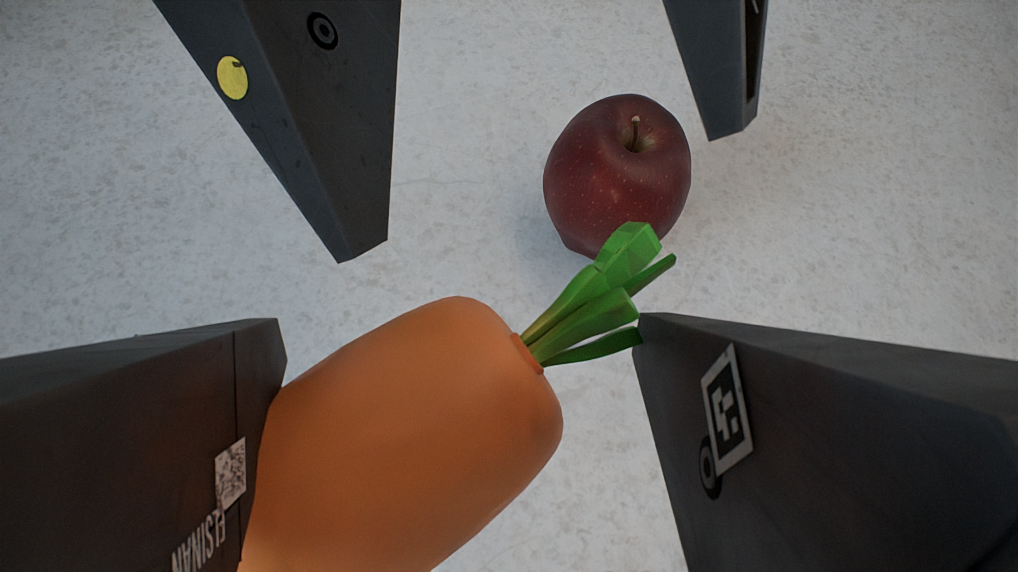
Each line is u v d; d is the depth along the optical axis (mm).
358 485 109
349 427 111
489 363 113
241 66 137
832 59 526
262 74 135
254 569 110
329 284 391
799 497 70
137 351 80
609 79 490
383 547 112
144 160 418
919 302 427
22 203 395
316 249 401
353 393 113
